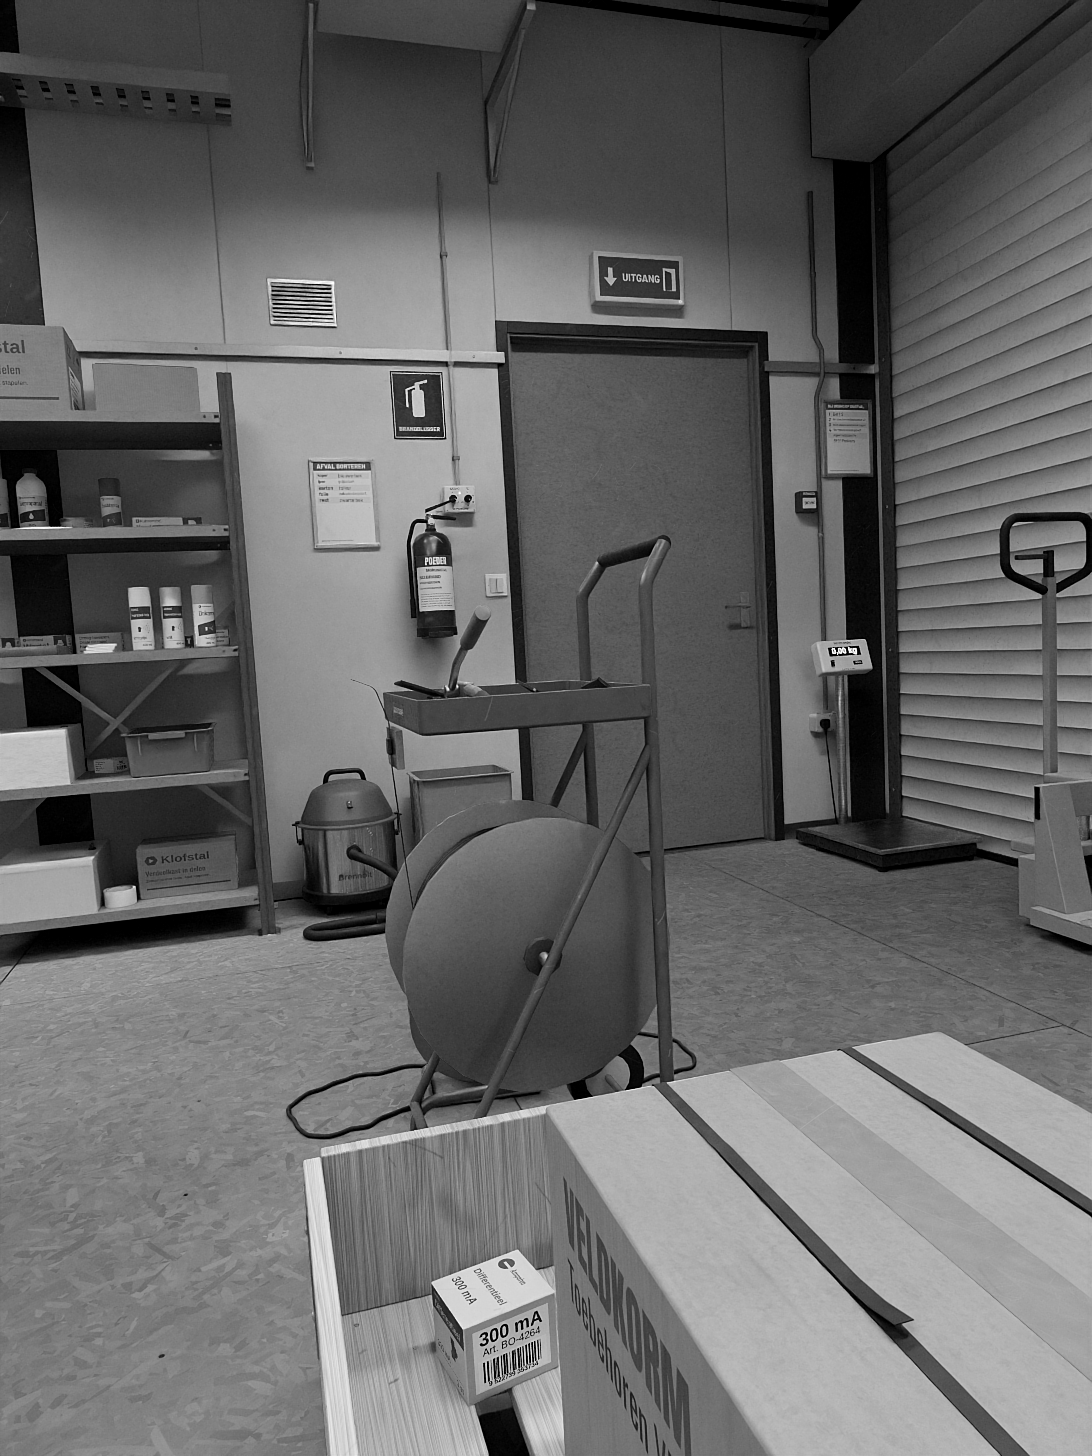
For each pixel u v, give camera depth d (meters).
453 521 3.763
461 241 3.696
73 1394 1.214
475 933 1.477
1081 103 3.056
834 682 4.283
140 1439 1.138
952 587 3.797
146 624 3.102
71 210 3.321
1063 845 2.720
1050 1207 0.650
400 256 3.637
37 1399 1.209
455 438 3.719
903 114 3.649
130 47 3.336
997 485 3.528
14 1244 1.543
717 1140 0.758
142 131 3.365
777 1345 0.538
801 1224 0.642
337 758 3.702
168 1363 1.260
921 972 2.538
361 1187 1.114
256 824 3.176
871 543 4.282
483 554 3.805
